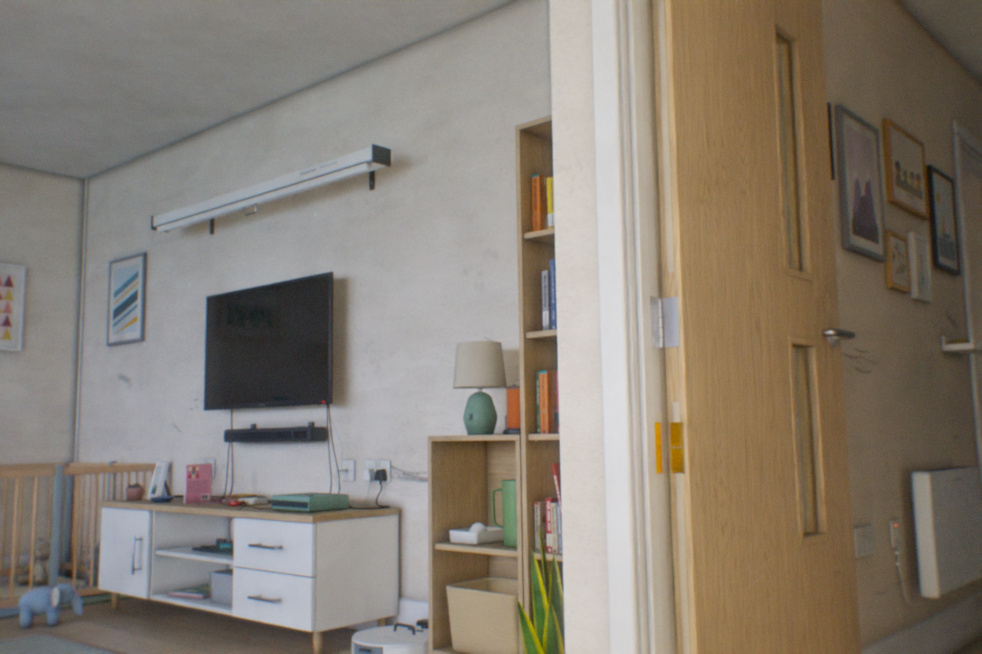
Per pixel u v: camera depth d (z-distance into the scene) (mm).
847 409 2779
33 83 4210
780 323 2171
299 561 3360
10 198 5418
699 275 1895
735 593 1885
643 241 1813
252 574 3543
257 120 4559
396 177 3842
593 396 1821
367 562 3502
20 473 4260
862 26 3194
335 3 3465
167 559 4123
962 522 3240
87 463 5312
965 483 3312
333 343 4029
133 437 5118
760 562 1981
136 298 5192
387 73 3933
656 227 2036
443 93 3694
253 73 4117
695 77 1960
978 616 3518
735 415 1958
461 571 3185
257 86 4268
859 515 2770
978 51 4020
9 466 5219
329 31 3702
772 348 2125
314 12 3536
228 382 4345
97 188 5650
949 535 3116
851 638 2309
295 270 4255
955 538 3162
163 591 4096
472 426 3143
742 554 1923
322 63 4015
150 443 4992
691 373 1834
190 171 4944
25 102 4444
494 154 3482
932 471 3079
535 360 2934
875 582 2815
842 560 2314
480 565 3259
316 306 3948
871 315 3009
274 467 4240
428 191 3706
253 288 4272
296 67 4055
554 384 2908
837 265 2826
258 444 4337
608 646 1753
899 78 3458
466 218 3553
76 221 5695
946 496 3133
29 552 5320
